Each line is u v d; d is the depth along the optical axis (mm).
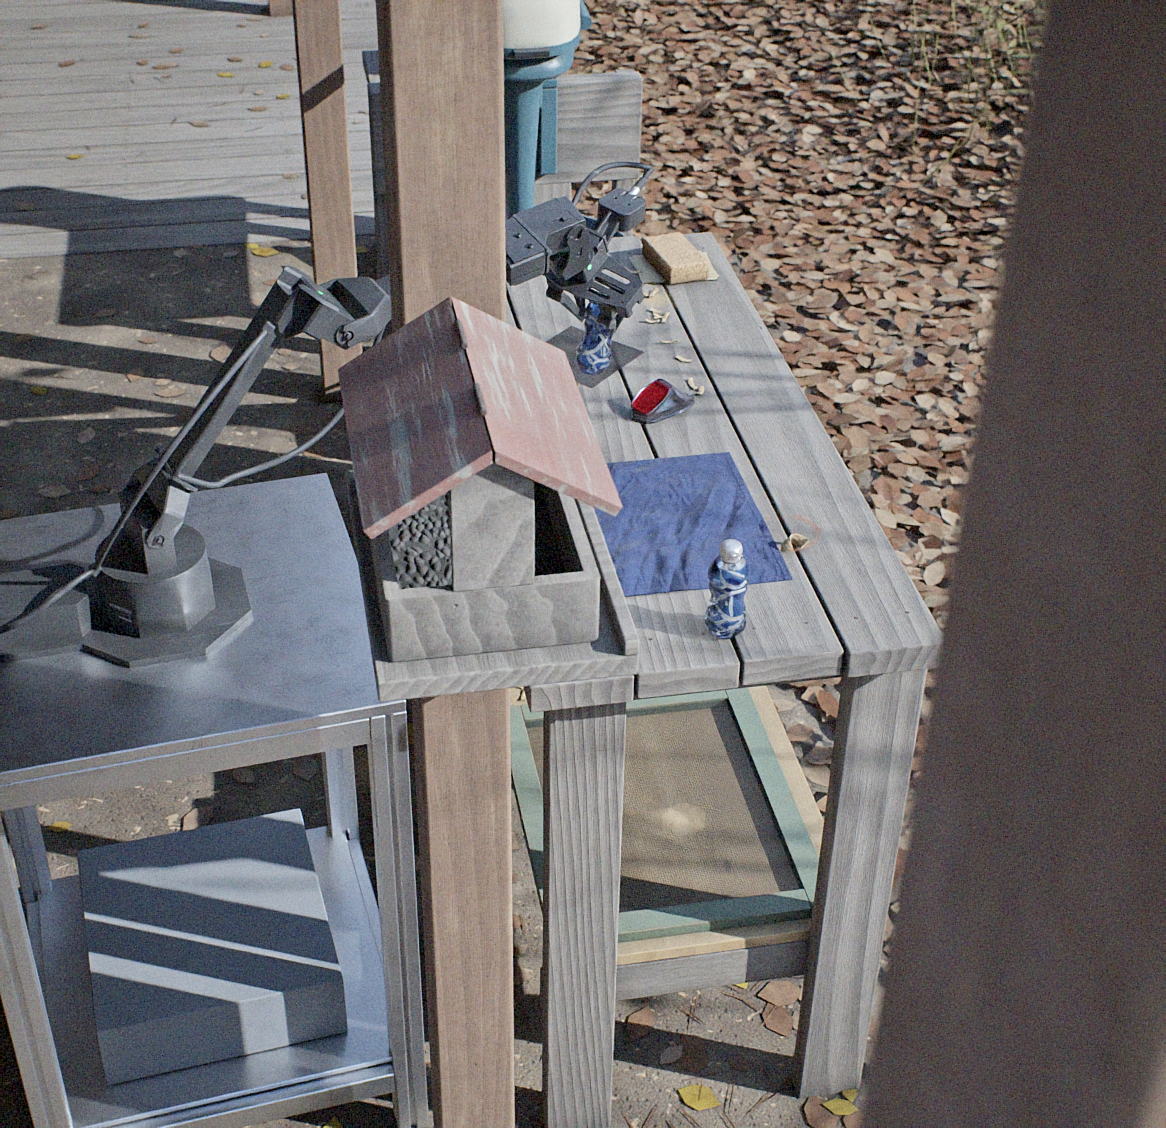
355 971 2414
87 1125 2205
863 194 5590
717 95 6251
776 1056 2500
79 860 2434
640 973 2291
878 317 4619
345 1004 2299
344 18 6022
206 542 2182
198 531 2201
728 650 1939
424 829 1820
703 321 2560
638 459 2254
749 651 1938
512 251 2012
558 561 1423
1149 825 237
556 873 2104
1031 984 282
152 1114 2225
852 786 2114
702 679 1924
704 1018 2553
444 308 1411
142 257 4522
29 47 5743
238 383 1919
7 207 4746
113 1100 2236
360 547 1456
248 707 1930
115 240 4592
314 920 2352
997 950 295
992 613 283
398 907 2130
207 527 2209
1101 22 228
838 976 2309
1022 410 264
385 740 1968
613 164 2148
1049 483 257
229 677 1971
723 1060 2493
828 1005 2339
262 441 3811
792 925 2313
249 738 1910
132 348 4134
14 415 3881
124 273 4447
